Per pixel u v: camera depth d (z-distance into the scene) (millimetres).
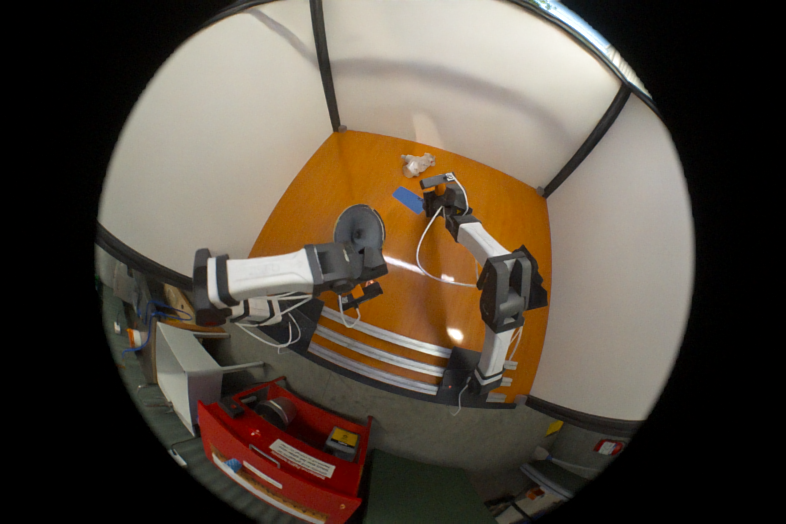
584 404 209
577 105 311
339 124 902
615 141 242
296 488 212
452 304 625
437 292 638
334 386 1155
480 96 542
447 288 644
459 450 932
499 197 799
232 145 389
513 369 510
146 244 162
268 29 162
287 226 711
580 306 434
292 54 352
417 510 288
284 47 293
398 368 546
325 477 328
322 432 847
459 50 375
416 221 732
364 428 888
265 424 503
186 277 336
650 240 143
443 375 505
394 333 577
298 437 795
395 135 908
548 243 726
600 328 302
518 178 850
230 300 181
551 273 672
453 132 774
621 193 273
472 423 1041
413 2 197
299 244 684
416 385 500
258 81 323
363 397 1136
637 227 203
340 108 803
